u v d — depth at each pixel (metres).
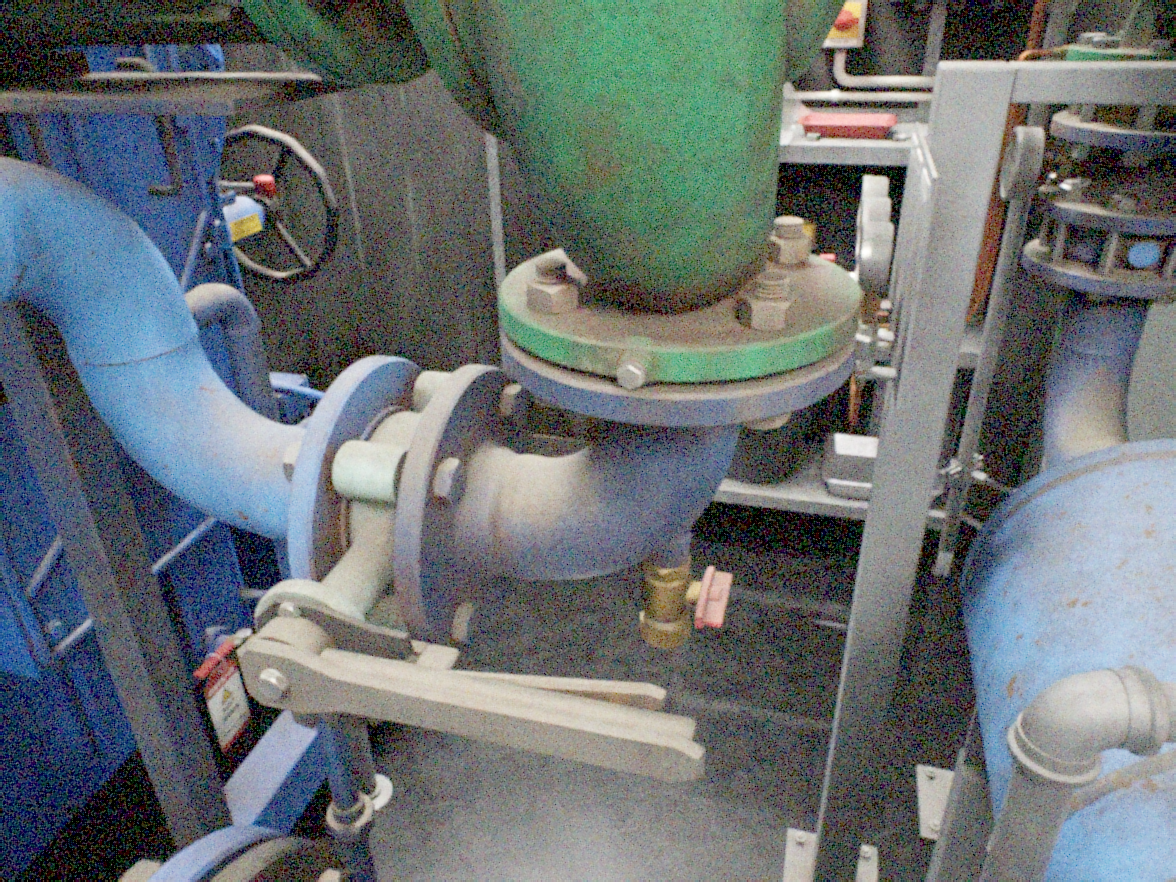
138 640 0.704
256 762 1.304
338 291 2.466
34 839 1.135
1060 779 0.389
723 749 1.579
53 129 0.769
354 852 0.947
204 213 0.959
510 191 2.185
